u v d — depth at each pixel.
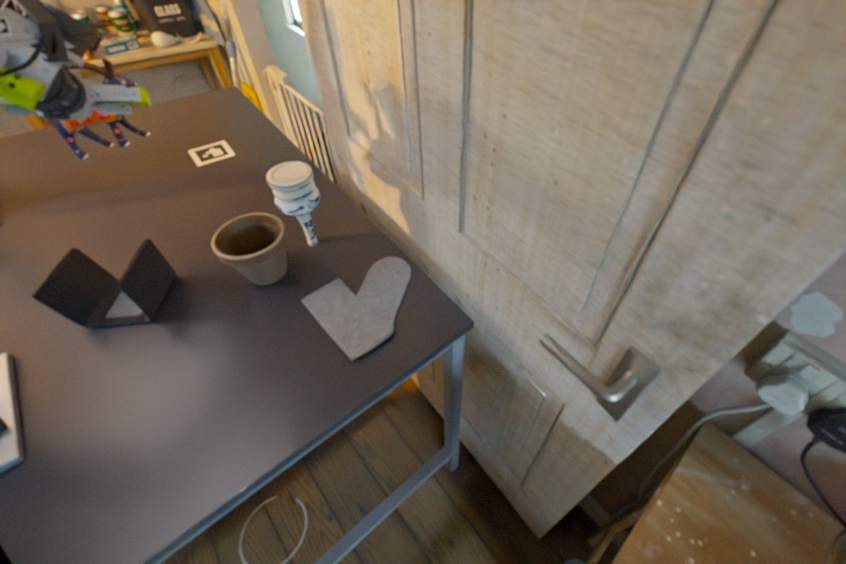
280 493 1.222
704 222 0.333
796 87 0.247
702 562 0.524
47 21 0.437
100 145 0.970
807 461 0.578
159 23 1.734
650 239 0.389
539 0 0.358
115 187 0.863
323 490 1.235
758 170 0.284
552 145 0.427
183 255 0.738
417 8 0.491
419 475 1.091
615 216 0.405
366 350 0.612
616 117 0.353
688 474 0.598
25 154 0.926
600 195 0.408
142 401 0.548
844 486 0.554
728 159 0.296
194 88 2.204
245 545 1.130
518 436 0.911
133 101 0.584
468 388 1.031
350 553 1.131
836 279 0.439
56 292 0.585
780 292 0.311
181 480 0.485
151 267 0.633
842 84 0.231
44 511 0.455
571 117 0.391
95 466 0.490
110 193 0.848
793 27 0.236
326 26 0.707
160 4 1.699
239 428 0.531
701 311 0.376
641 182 0.368
